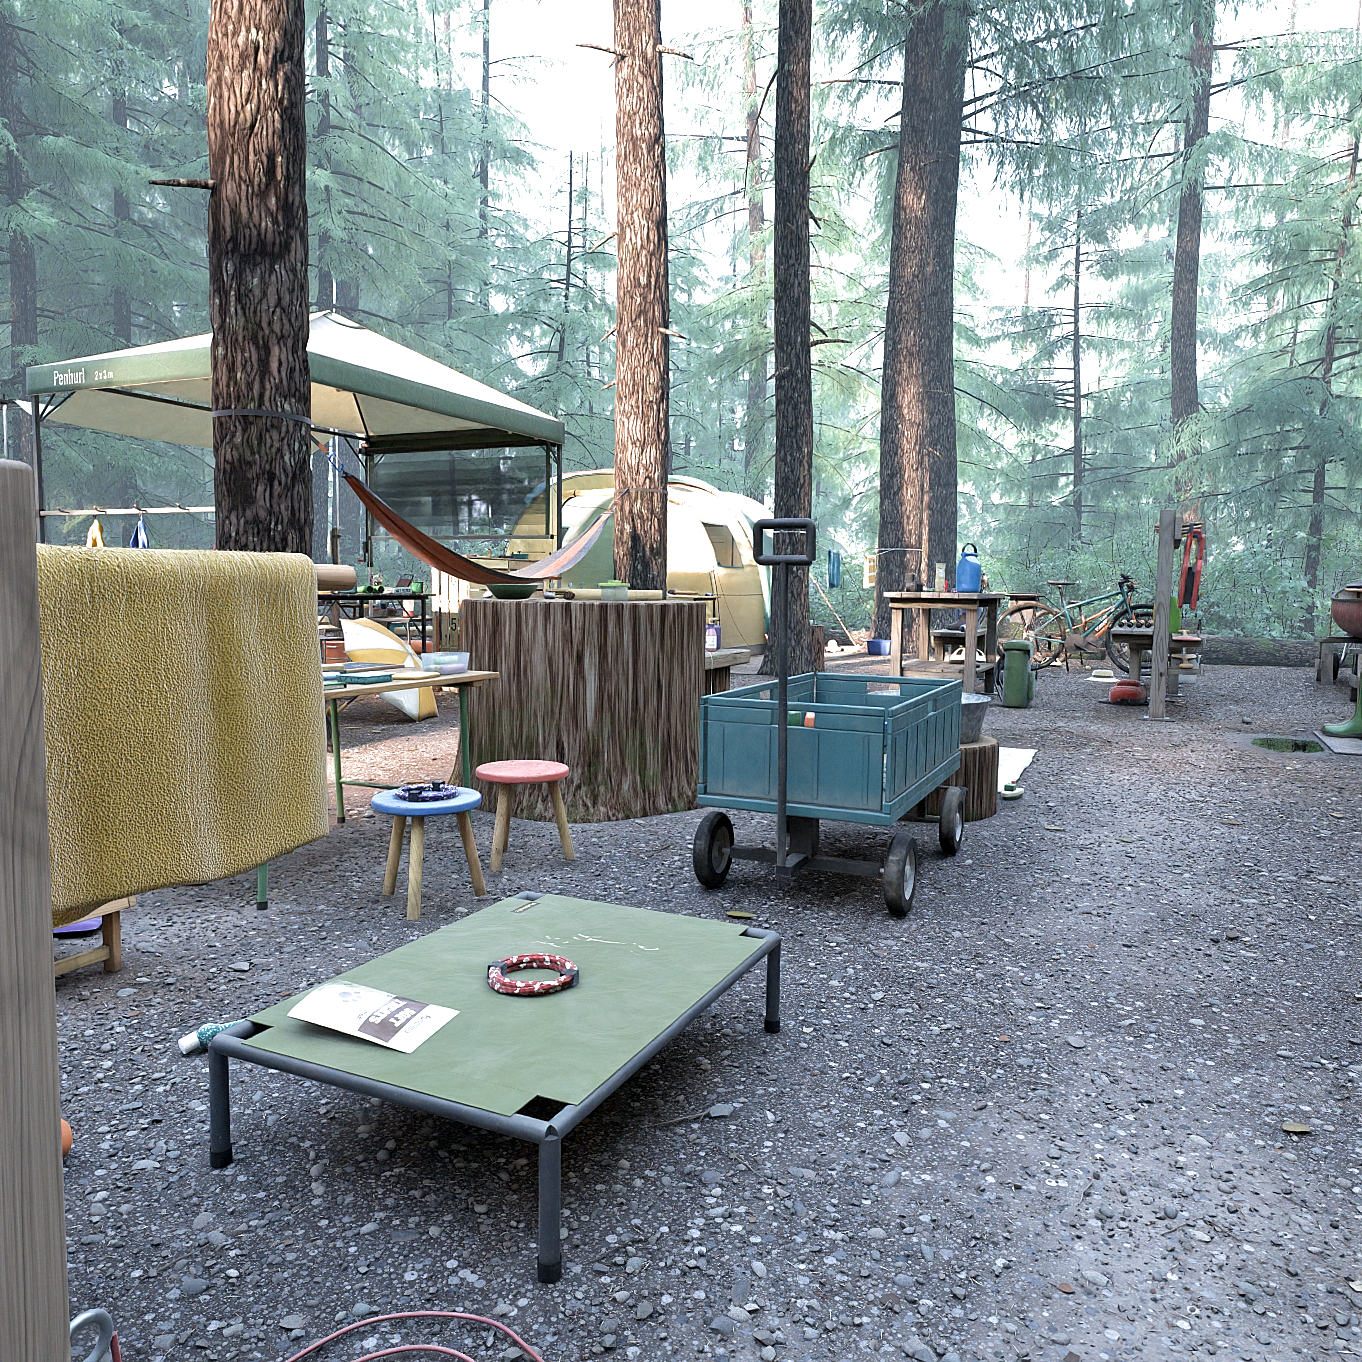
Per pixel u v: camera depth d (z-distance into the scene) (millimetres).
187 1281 1179
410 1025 1411
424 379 7156
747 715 2555
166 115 23900
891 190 15692
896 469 12853
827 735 2472
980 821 3575
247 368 4675
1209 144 18388
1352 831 3522
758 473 17220
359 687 2705
